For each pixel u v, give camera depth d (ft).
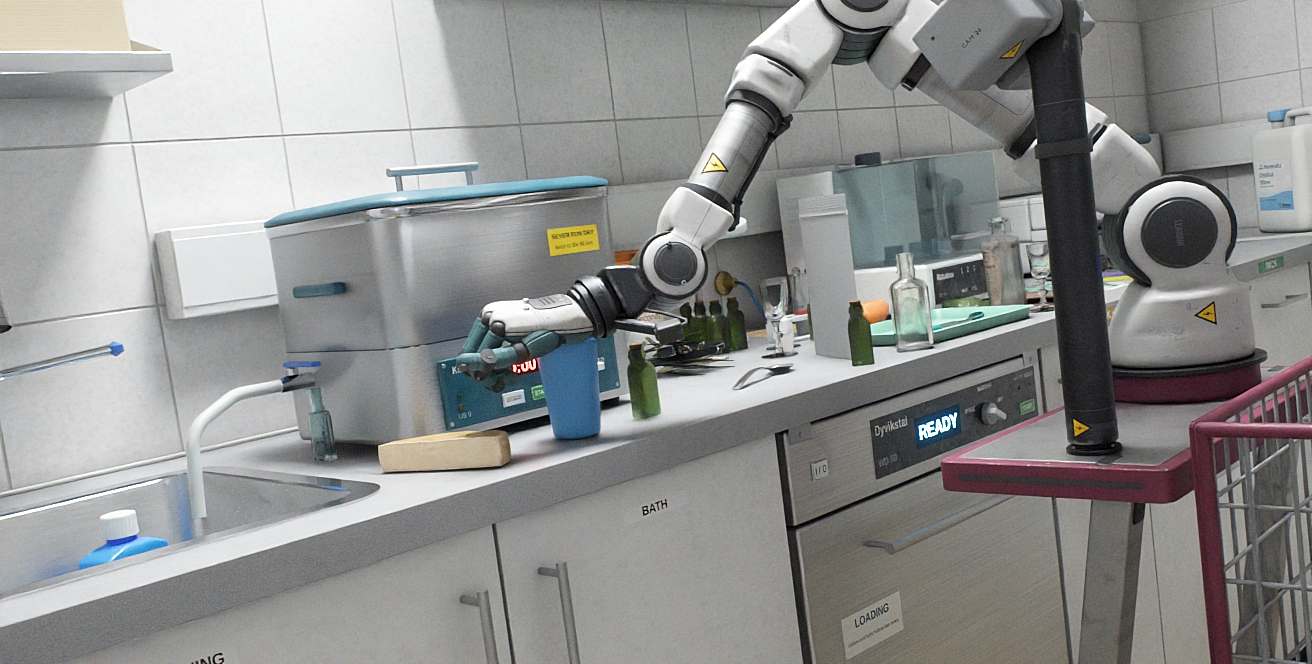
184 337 5.077
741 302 7.411
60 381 4.741
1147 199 4.307
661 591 4.201
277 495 4.140
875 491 5.027
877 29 4.393
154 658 3.021
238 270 5.078
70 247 4.780
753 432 4.445
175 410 5.048
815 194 7.024
